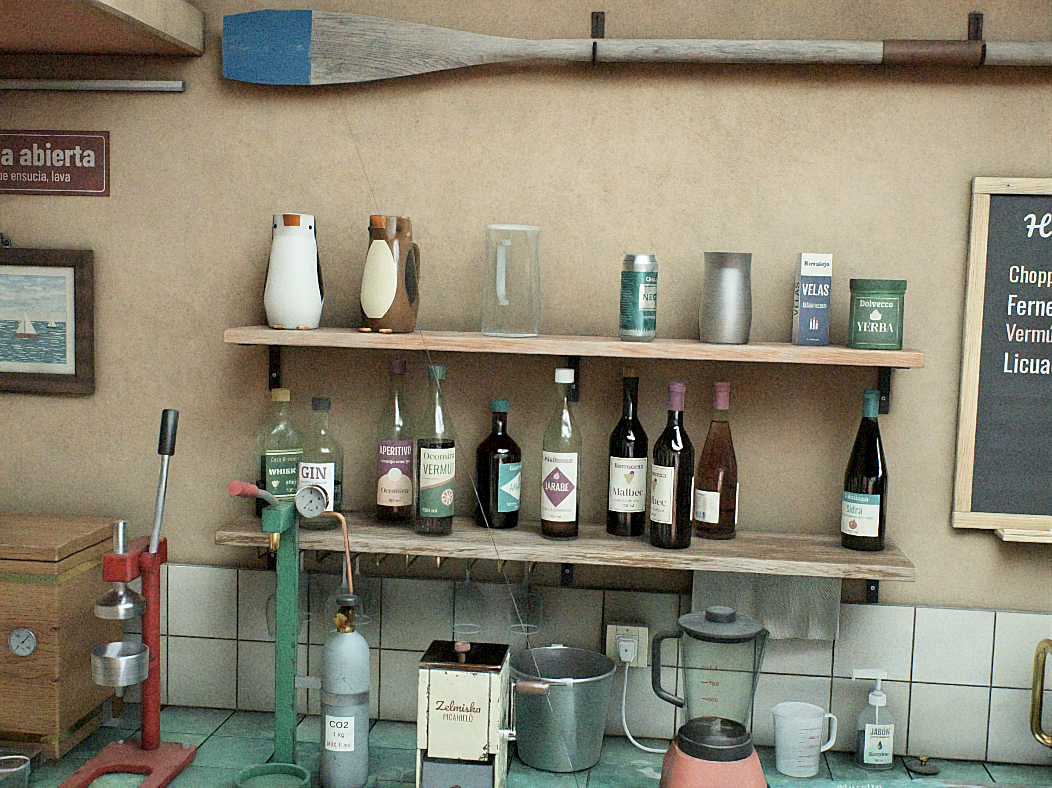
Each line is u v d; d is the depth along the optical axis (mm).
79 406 2576
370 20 2384
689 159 2391
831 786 2149
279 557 2203
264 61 2412
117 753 2296
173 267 2526
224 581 2556
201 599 2566
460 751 2036
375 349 2494
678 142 2390
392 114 2448
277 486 2414
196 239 2515
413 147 2449
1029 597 2393
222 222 2506
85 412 2576
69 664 2326
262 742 2412
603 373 2447
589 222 2423
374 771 2288
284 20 2402
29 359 2571
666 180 2399
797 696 2443
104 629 2468
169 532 2579
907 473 2398
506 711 2118
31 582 2269
